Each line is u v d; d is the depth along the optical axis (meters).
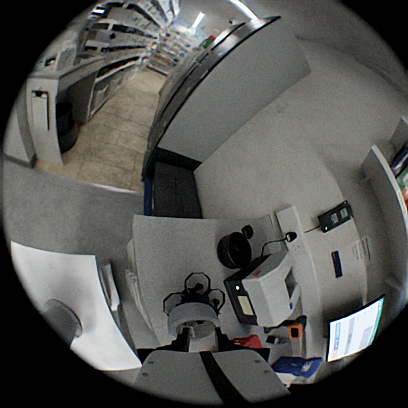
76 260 0.145
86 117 0.825
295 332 0.176
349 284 0.248
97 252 0.602
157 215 0.755
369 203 0.291
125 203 1.002
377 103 0.204
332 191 0.448
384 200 0.196
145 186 1.086
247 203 0.799
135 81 2.014
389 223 0.163
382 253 0.168
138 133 1.498
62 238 0.396
